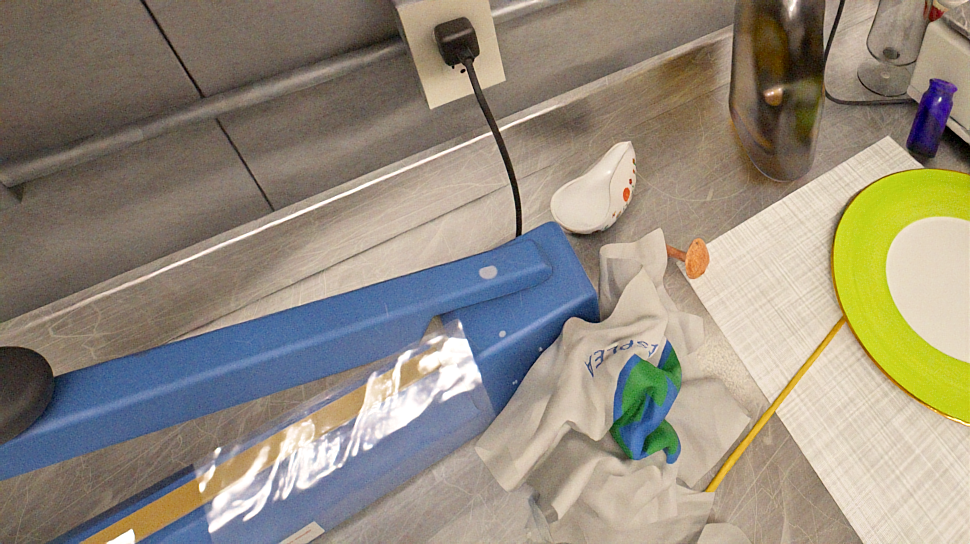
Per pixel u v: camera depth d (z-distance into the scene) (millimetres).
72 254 519
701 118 820
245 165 569
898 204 713
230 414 532
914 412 564
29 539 464
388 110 621
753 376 579
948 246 686
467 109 678
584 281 524
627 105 771
